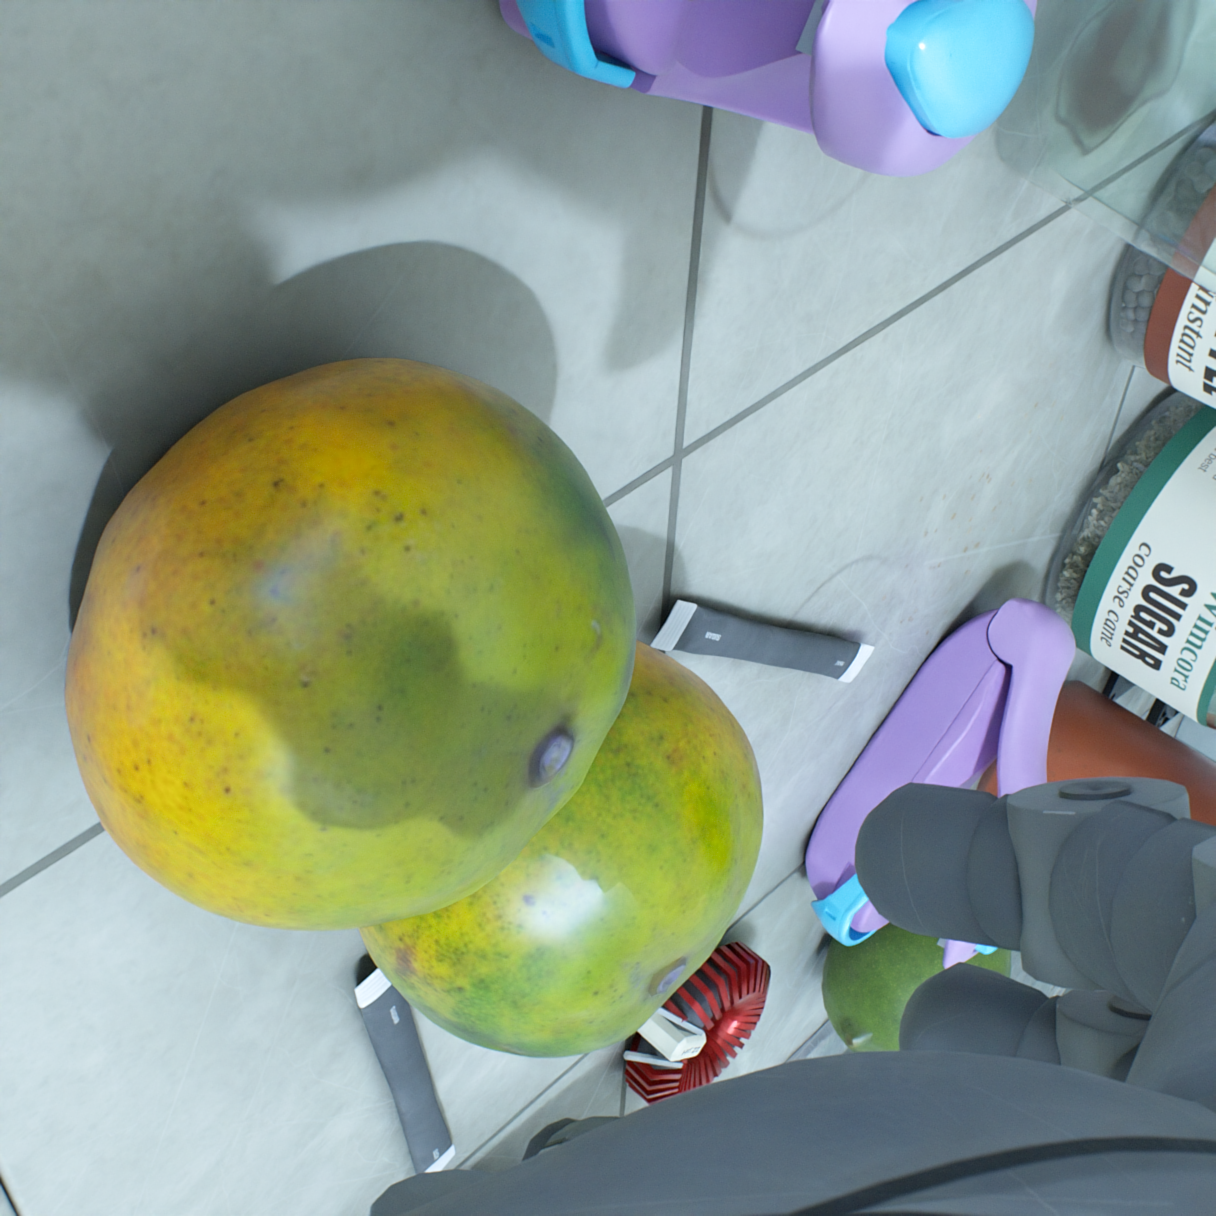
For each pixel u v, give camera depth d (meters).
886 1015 0.535
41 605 0.220
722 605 0.371
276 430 0.196
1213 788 0.570
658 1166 0.052
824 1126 0.054
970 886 0.142
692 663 0.376
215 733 0.187
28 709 0.229
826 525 0.389
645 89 0.213
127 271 0.201
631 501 0.318
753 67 0.228
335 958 0.328
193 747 0.189
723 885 0.278
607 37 0.203
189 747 0.189
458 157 0.233
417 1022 0.371
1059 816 0.134
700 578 0.356
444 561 0.191
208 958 0.295
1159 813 0.126
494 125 0.234
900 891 0.148
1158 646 0.506
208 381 0.221
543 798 0.216
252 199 0.209
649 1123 0.055
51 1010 0.269
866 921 0.488
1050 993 0.965
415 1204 0.136
